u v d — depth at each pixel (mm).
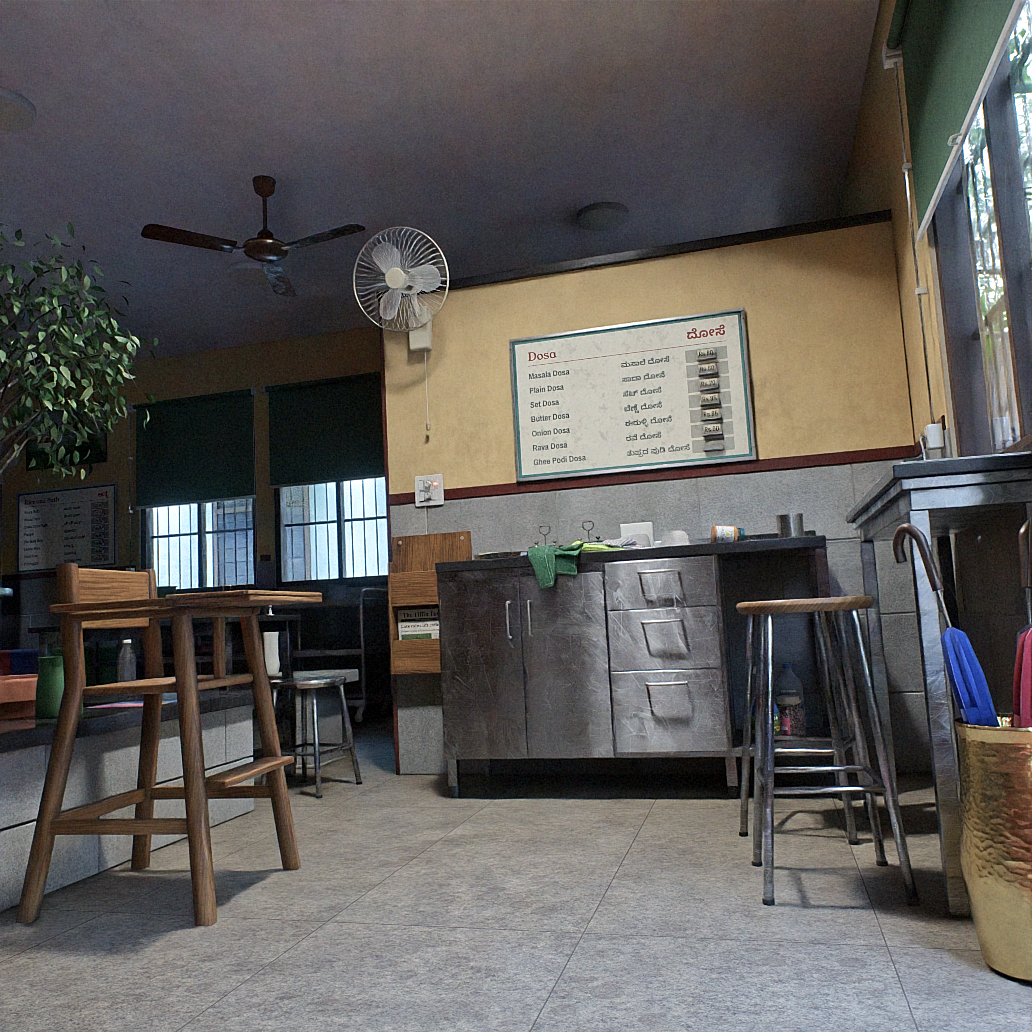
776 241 3738
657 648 3179
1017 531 2228
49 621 7517
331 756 4456
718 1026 1430
